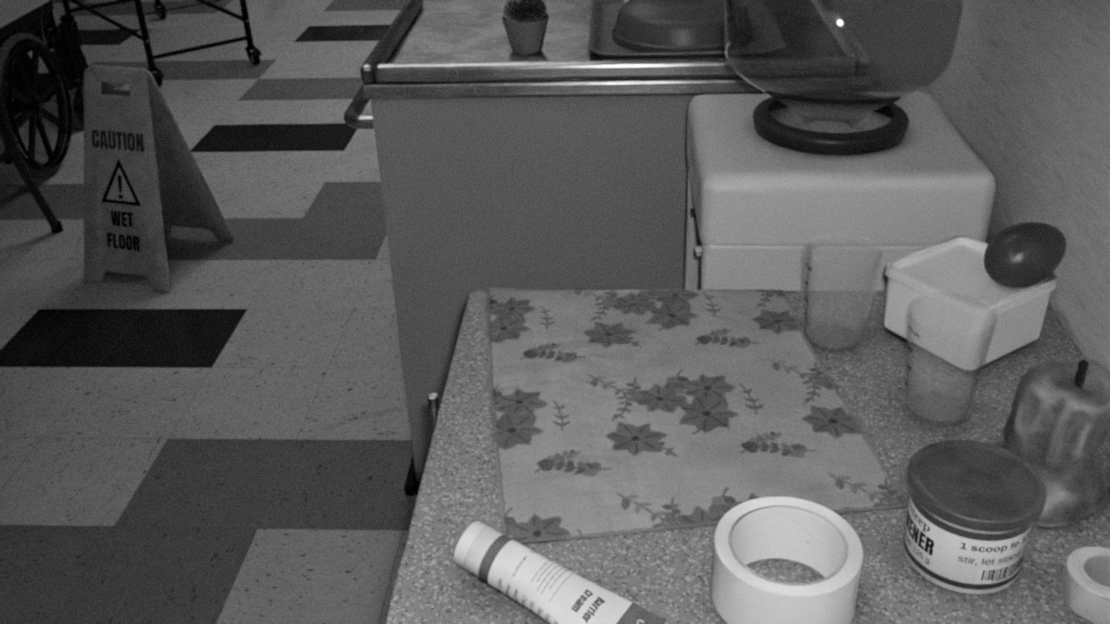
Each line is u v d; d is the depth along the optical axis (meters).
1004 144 1.259
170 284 3.170
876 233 1.218
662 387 0.994
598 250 1.812
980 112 1.343
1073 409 0.770
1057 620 0.734
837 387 0.987
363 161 3.980
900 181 1.190
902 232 1.215
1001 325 0.989
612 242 1.803
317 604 2.017
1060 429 0.781
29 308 3.069
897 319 1.050
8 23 2.963
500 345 1.069
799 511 0.769
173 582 2.081
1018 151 1.215
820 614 0.705
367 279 3.157
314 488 2.318
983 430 0.923
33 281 3.216
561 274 1.839
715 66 1.635
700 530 0.824
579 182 1.753
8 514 2.276
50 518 2.260
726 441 0.919
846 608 0.718
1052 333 1.057
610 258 1.818
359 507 2.258
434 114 1.709
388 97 1.689
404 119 1.716
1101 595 0.719
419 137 1.729
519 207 1.781
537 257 1.825
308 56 5.209
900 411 0.952
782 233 1.224
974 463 0.773
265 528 2.210
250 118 4.442
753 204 1.209
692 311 1.115
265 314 2.994
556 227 1.795
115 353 2.837
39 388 2.700
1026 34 1.191
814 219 1.213
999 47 1.275
